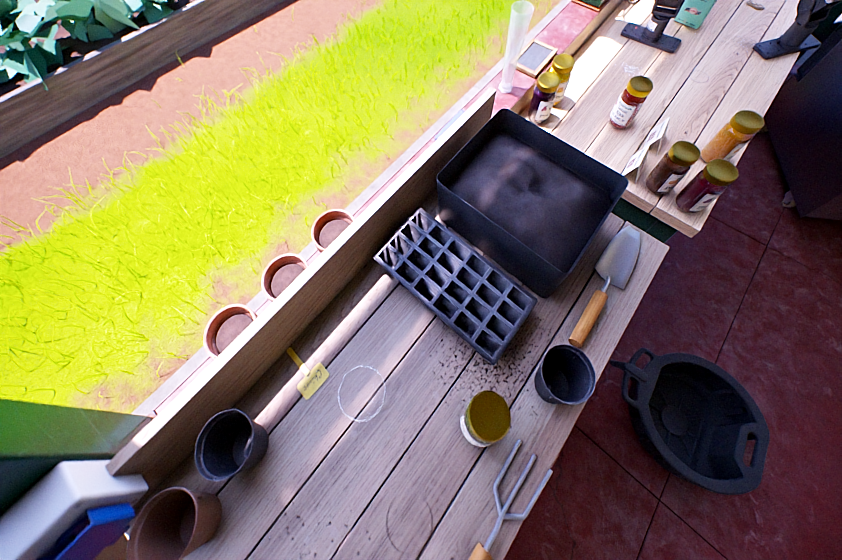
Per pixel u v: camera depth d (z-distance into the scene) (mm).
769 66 1138
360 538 533
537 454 579
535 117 1038
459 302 698
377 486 563
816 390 1463
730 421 1379
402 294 710
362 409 621
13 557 392
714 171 810
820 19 1096
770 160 1994
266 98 2262
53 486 420
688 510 1287
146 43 2355
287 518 546
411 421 605
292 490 563
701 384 1443
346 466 576
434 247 714
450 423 602
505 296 649
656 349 1542
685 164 834
